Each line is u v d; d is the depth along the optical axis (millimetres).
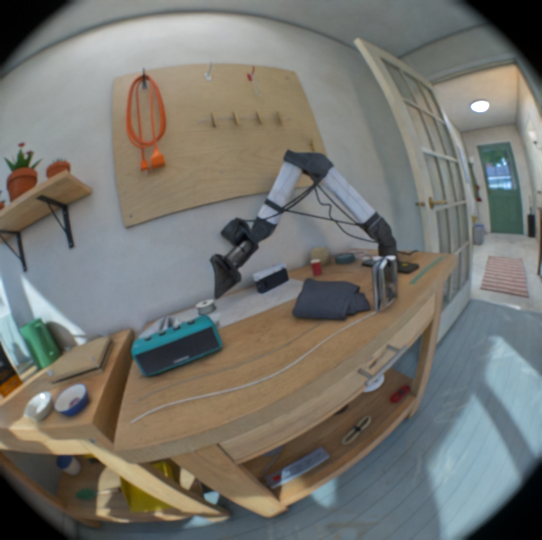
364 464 518
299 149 753
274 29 615
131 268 570
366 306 366
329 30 689
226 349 364
